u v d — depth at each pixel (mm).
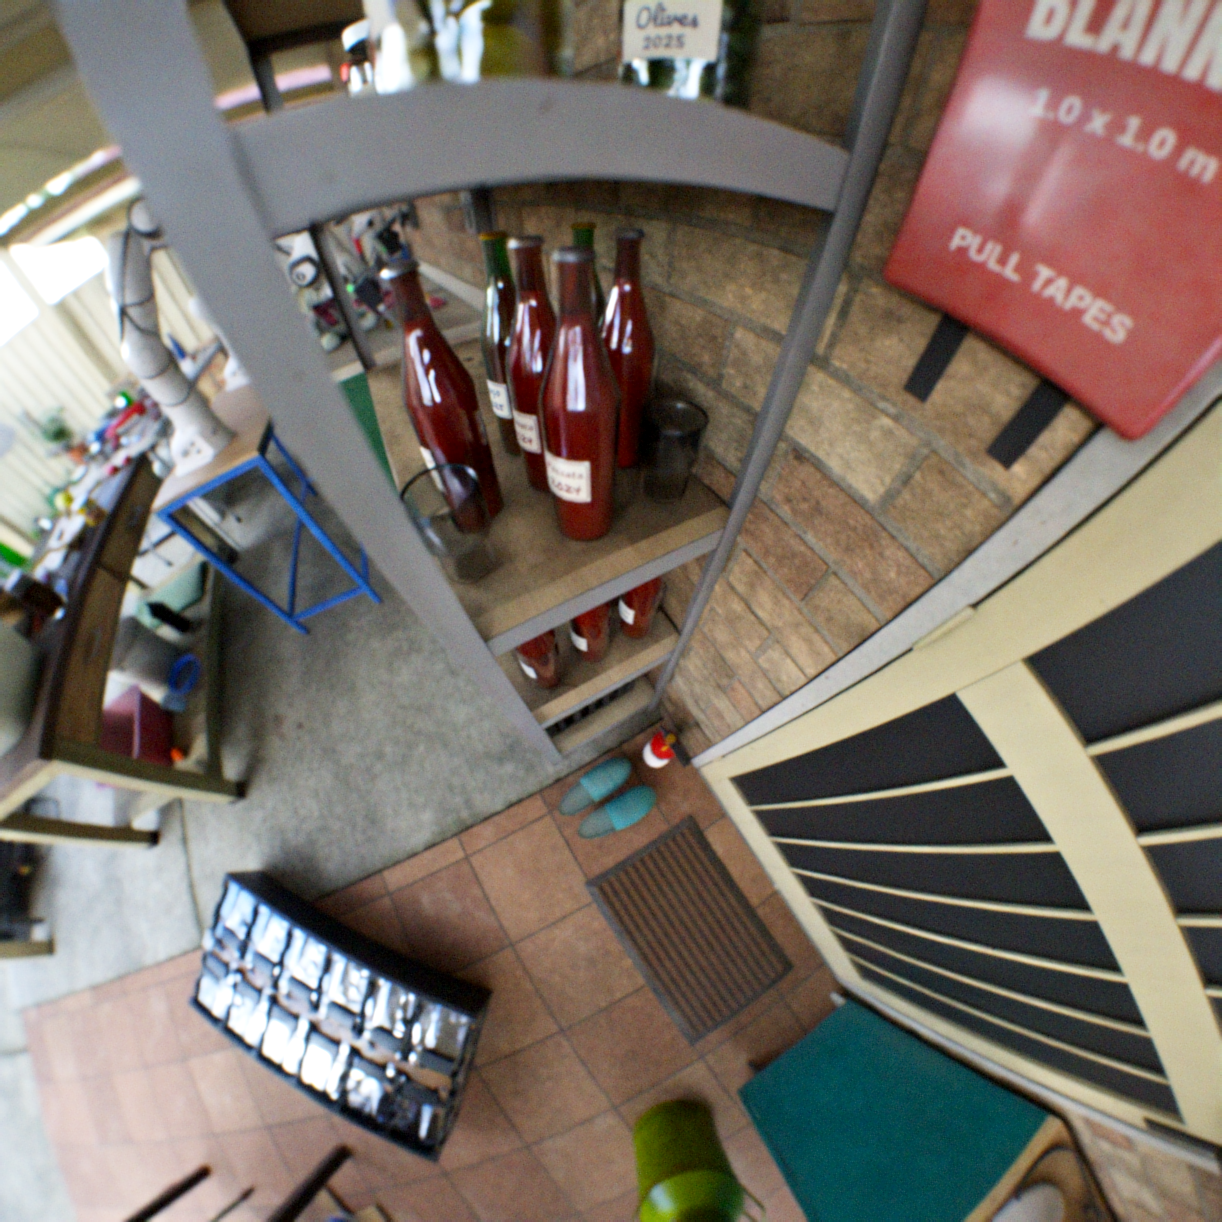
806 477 348
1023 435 153
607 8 135
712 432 437
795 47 96
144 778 651
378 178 75
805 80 112
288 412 124
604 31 158
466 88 61
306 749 1139
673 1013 790
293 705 1217
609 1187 503
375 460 168
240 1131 428
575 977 850
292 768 1101
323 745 1151
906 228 128
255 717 1182
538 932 913
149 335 431
